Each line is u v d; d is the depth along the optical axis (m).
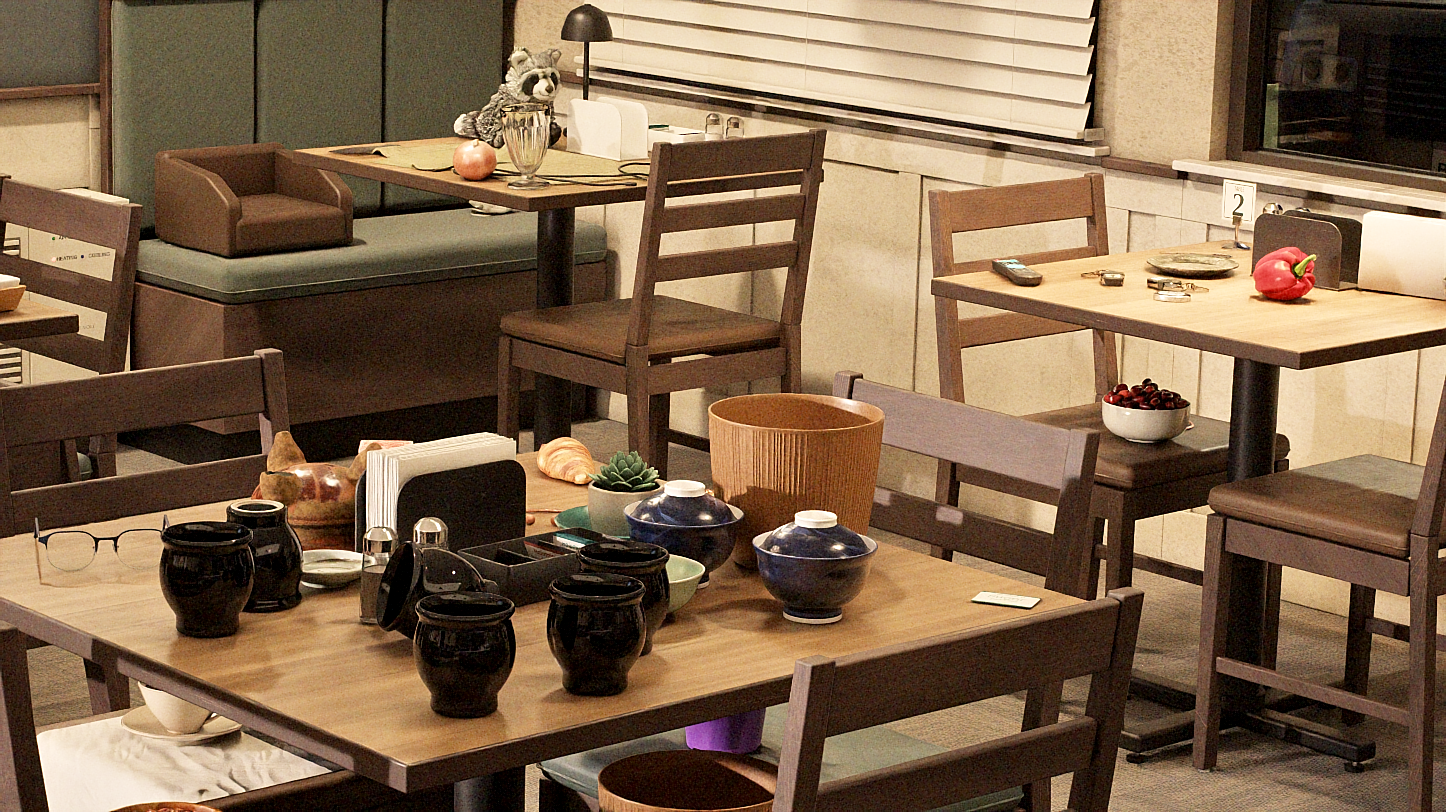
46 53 7.312
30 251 7.139
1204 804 5.250
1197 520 6.607
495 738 3.008
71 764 3.826
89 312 7.263
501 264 7.582
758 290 7.494
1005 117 6.808
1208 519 5.327
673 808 3.186
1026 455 3.901
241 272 7.111
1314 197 6.320
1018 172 6.856
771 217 6.461
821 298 7.345
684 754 3.365
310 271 7.228
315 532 3.596
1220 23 6.453
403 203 7.870
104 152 7.393
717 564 3.519
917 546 6.808
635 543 3.312
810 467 3.547
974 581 3.594
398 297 7.426
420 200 7.901
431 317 7.497
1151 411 5.563
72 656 5.868
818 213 7.321
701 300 7.640
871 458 3.593
